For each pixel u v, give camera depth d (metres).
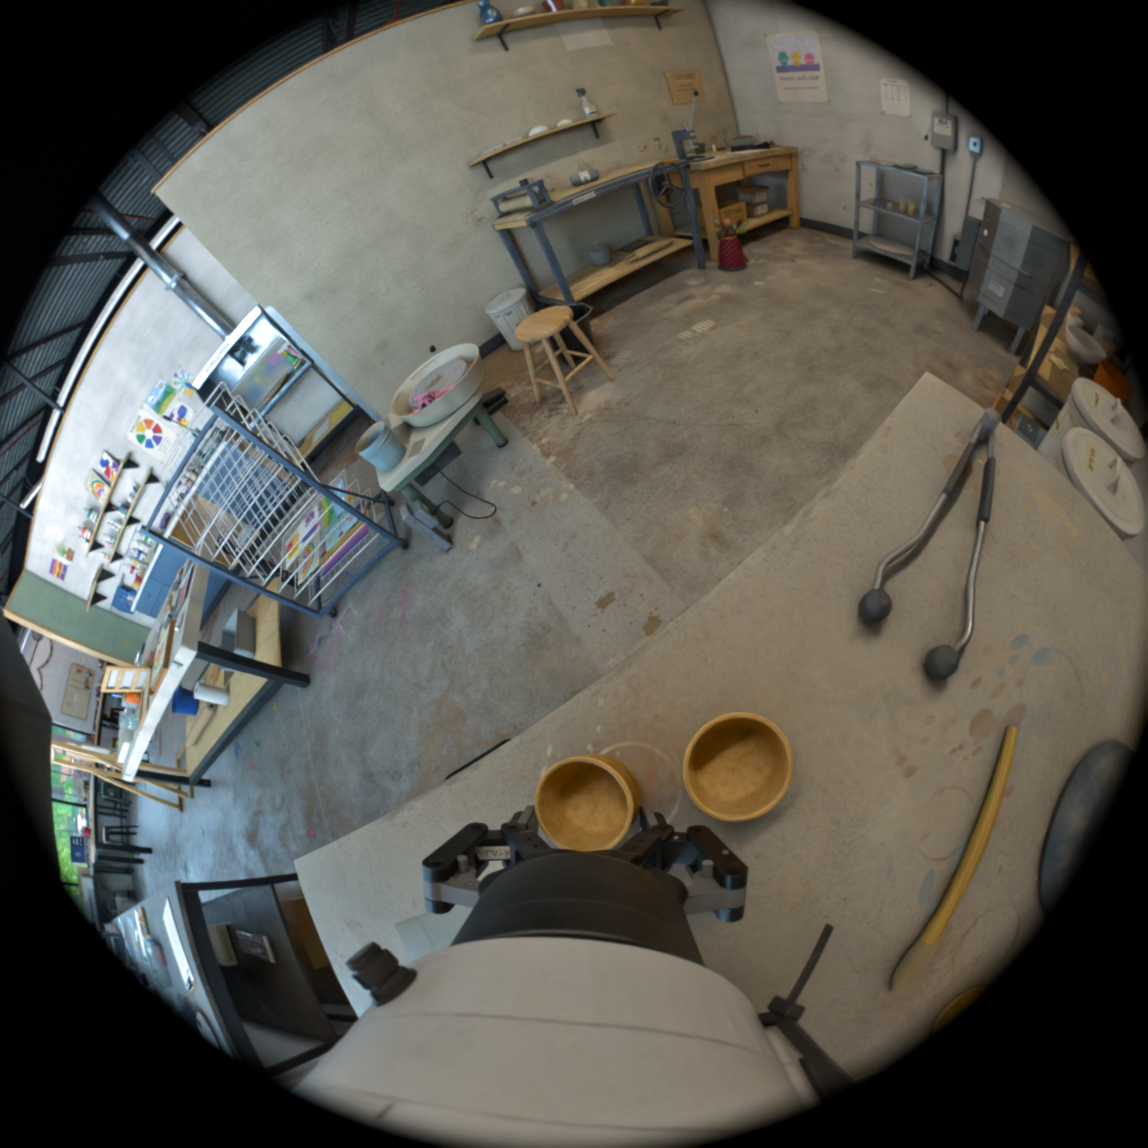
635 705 0.236
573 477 1.513
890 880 0.113
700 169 1.401
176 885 0.384
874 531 0.217
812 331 1.407
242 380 1.978
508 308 1.935
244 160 0.649
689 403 1.468
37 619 1.068
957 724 0.137
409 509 1.381
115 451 1.516
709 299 1.809
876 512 0.222
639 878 0.079
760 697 0.207
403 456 1.330
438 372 1.431
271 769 1.456
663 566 1.188
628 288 2.198
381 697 1.381
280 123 0.601
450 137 1.134
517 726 1.122
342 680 1.515
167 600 1.333
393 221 1.402
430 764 1.163
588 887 0.070
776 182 1.792
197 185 0.579
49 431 1.179
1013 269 0.525
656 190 1.426
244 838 1.310
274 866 1.156
